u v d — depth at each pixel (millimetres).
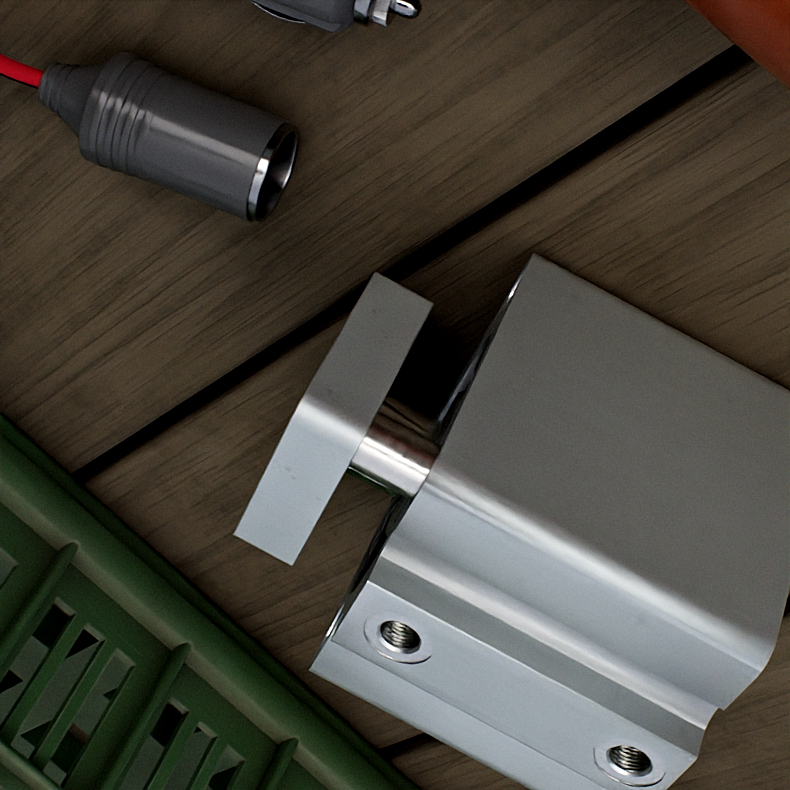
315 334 424
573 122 356
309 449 331
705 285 372
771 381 379
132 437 488
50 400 468
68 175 412
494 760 376
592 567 329
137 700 469
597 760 353
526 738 355
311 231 398
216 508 475
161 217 411
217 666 482
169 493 478
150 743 540
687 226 364
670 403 362
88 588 472
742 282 369
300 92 374
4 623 450
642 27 337
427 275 397
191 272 420
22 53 393
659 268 373
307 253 403
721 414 365
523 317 362
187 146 364
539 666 342
